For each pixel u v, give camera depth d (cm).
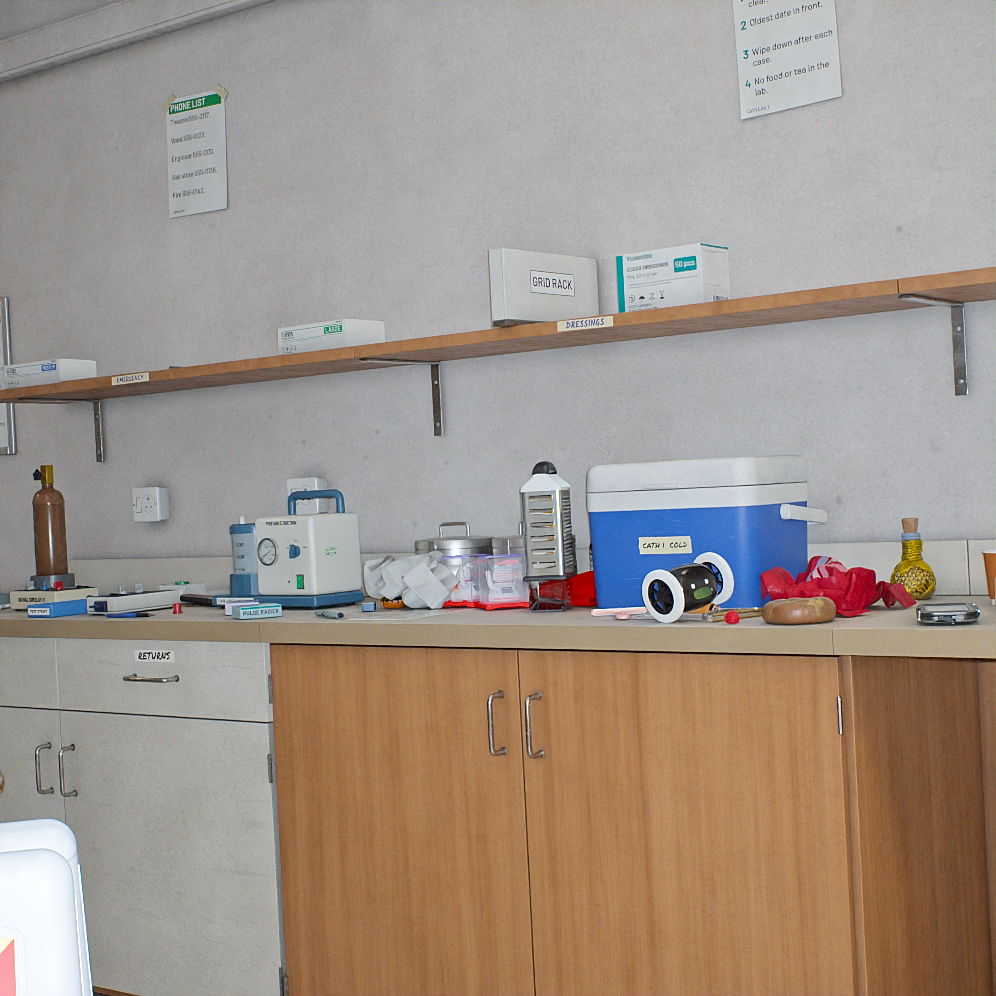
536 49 342.6
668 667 261.7
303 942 312.3
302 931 312.3
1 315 450.8
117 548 427.6
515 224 347.5
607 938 270.7
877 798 251.2
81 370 408.8
